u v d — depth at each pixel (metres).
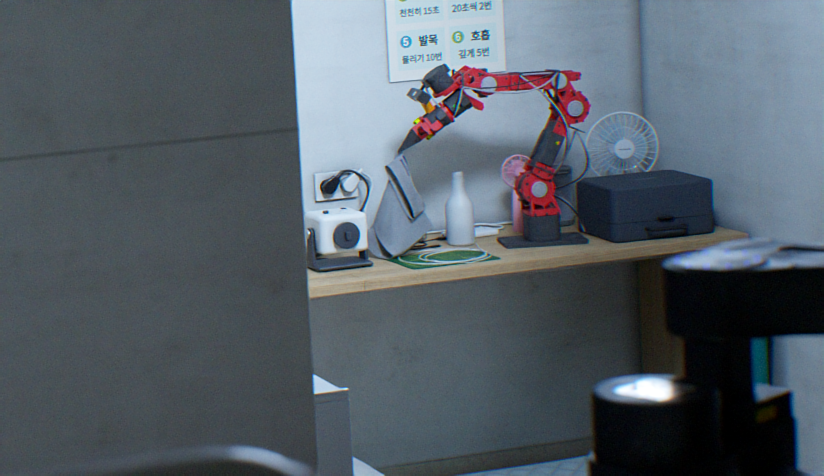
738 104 5.372
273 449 2.508
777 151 5.227
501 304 5.783
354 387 5.698
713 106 5.485
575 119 5.385
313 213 5.299
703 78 5.517
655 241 5.344
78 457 2.448
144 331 2.453
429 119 5.358
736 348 1.478
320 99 5.591
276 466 0.685
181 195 2.448
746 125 5.347
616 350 5.885
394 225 5.357
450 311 5.746
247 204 2.469
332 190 5.586
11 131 2.390
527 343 5.814
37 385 2.427
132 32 2.414
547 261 5.234
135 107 2.424
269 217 2.478
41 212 2.408
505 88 5.357
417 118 5.373
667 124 5.712
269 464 0.684
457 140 5.701
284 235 2.485
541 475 5.641
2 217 2.397
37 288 2.416
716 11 5.427
